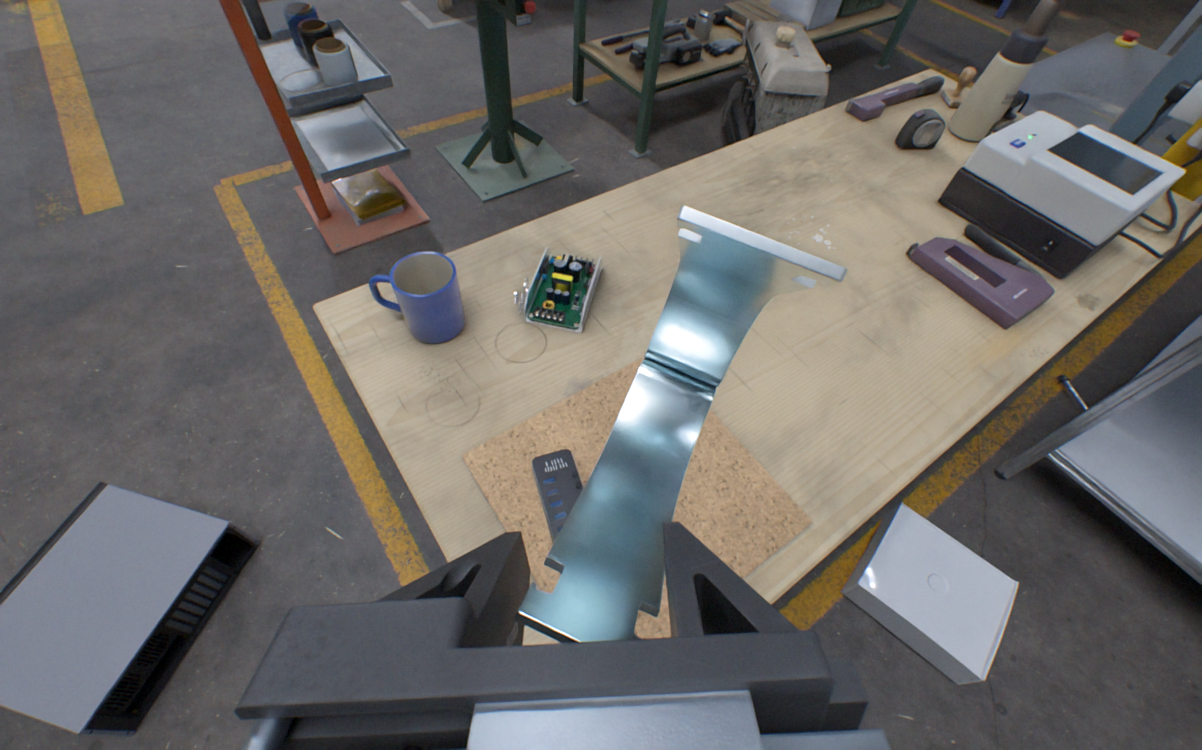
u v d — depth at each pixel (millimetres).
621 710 75
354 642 84
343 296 745
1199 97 1008
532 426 641
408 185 2323
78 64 2709
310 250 2050
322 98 1650
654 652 79
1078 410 1840
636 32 2634
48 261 1925
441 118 2650
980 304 809
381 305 701
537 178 2397
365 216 2115
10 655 1084
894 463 650
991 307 797
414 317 662
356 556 1402
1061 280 872
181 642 1254
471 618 90
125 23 2993
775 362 729
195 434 1572
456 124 2628
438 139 2542
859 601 1391
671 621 128
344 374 1731
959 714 1285
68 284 1870
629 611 128
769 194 955
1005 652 1374
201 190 2210
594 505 168
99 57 2763
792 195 958
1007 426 1792
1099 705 1318
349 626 86
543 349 715
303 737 82
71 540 1221
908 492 1623
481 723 75
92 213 2086
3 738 1135
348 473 1534
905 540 1433
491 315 743
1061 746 1261
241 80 2728
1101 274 888
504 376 685
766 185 971
